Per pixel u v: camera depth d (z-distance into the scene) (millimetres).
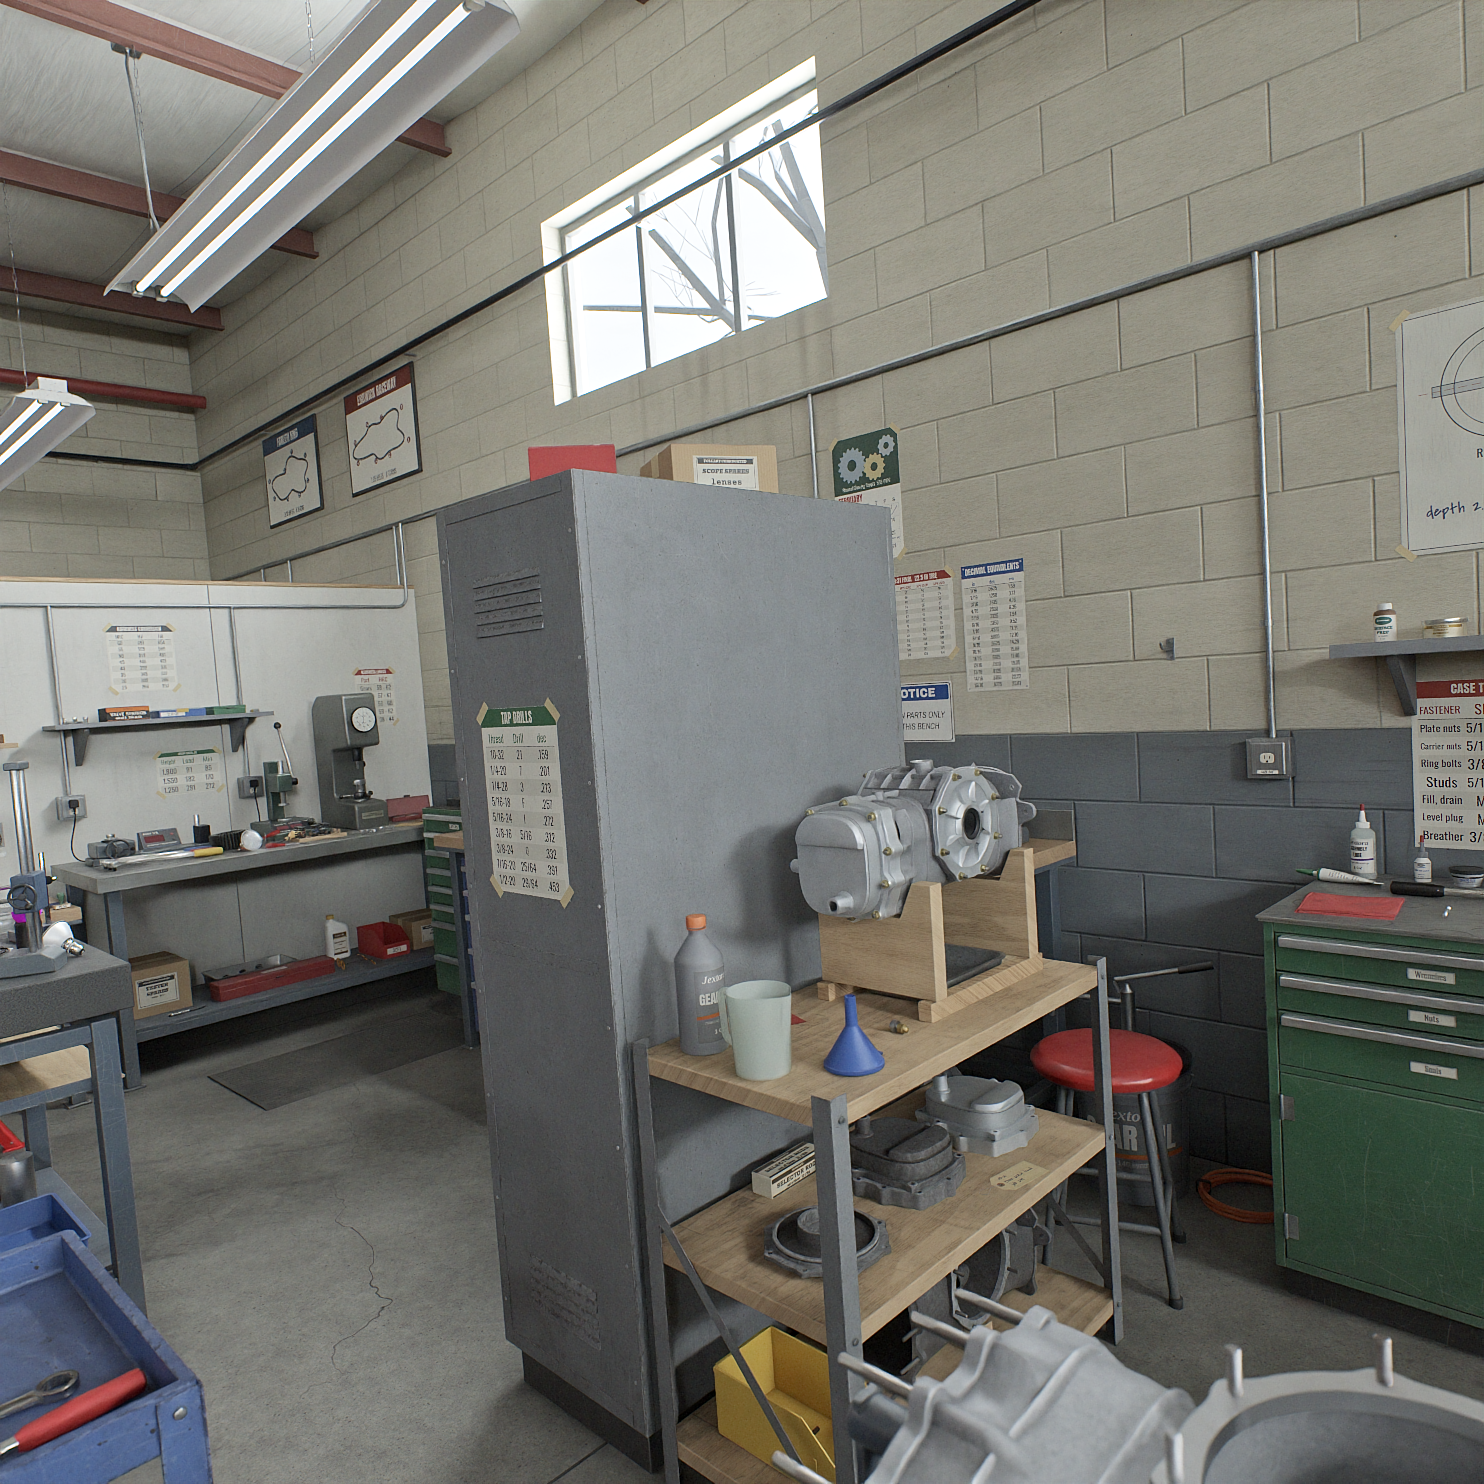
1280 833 2751
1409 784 2536
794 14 3605
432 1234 2846
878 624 2412
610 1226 1920
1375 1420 549
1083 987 2100
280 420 6572
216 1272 2727
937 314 3322
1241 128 2662
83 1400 926
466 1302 2512
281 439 6716
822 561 2270
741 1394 1822
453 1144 3419
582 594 1808
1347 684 2610
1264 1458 551
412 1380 2235
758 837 2120
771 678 2151
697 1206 1994
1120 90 2863
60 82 4528
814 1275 1690
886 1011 1975
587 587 1814
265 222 3748
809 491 3751
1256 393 2678
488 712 2045
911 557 3475
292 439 6604
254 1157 3424
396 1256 2745
